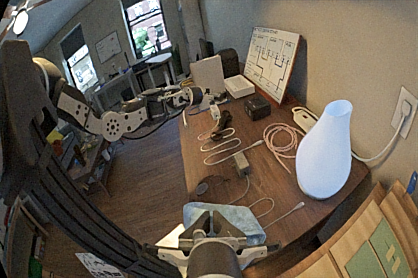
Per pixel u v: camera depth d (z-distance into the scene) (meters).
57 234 1.006
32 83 0.077
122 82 3.003
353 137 0.428
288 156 0.470
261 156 0.501
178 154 1.728
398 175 0.231
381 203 0.250
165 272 0.360
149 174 1.585
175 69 3.319
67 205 0.134
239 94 0.785
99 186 1.355
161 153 1.795
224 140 0.589
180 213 1.212
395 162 0.244
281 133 0.558
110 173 1.705
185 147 0.602
